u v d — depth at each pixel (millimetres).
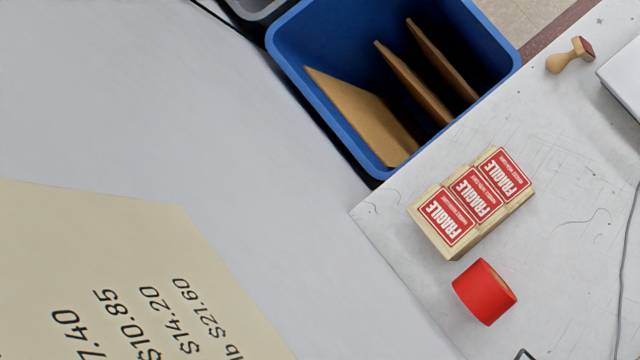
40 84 461
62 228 361
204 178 589
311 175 928
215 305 440
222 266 490
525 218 941
